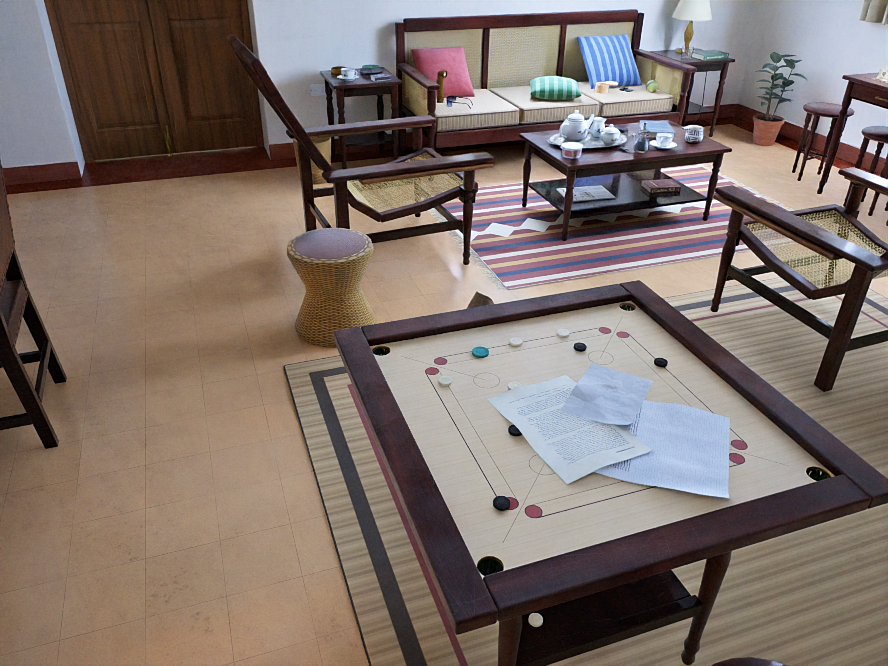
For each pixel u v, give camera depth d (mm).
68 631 1826
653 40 5510
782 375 2828
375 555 2040
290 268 3574
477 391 1604
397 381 1632
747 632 1843
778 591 1953
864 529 2148
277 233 3931
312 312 2953
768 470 1397
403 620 1860
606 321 1872
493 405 1560
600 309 1925
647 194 4107
